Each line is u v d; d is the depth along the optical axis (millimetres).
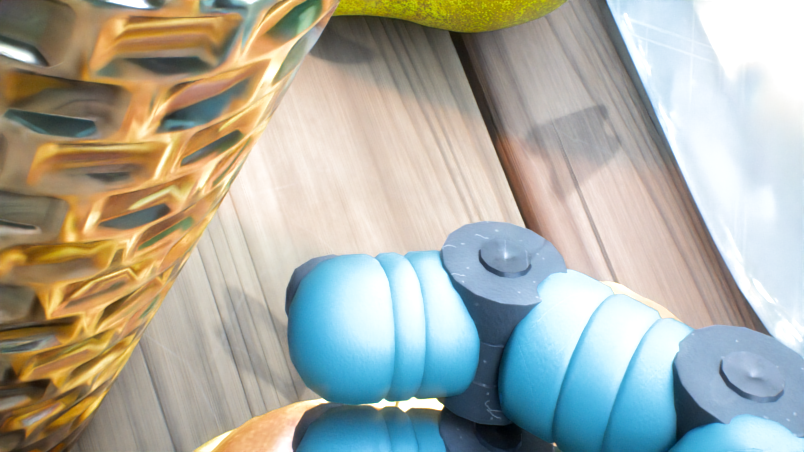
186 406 226
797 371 117
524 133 302
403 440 128
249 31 102
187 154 120
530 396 120
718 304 312
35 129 104
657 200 317
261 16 101
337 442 126
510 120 302
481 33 310
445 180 282
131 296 150
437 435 130
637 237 307
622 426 116
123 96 103
